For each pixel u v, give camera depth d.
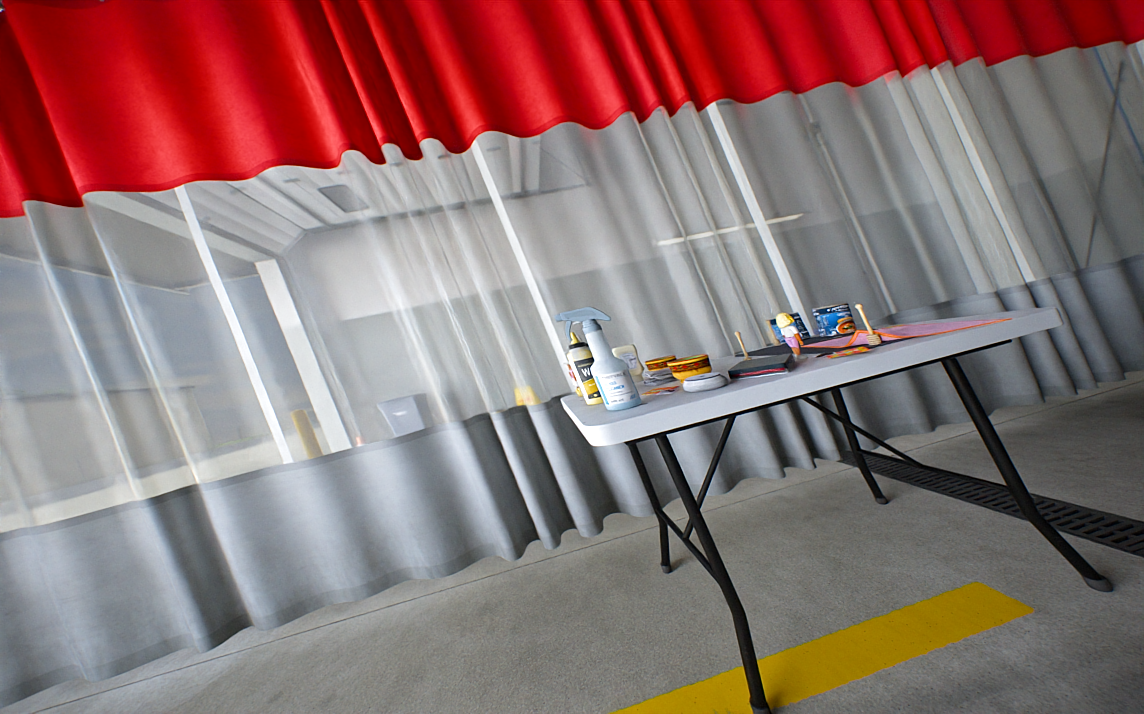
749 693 0.609
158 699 0.980
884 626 0.706
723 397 0.561
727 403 0.561
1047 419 1.397
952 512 0.990
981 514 0.956
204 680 1.015
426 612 1.090
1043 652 0.596
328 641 1.060
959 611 0.701
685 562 1.042
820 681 0.631
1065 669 0.565
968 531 0.906
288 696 0.883
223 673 1.026
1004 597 0.708
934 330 0.673
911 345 0.604
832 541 0.986
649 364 0.984
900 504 1.079
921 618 0.704
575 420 0.717
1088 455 1.106
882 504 1.100
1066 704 0.522
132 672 1.133
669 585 0.962
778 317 0.748
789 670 0.663
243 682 0.970
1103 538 0.792
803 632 0.733
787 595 0.837
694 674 0.698
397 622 1.074
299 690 0.894
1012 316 0.654
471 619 1.010
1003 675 0.576
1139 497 0.887
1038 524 0.701
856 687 0.609
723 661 0.711
